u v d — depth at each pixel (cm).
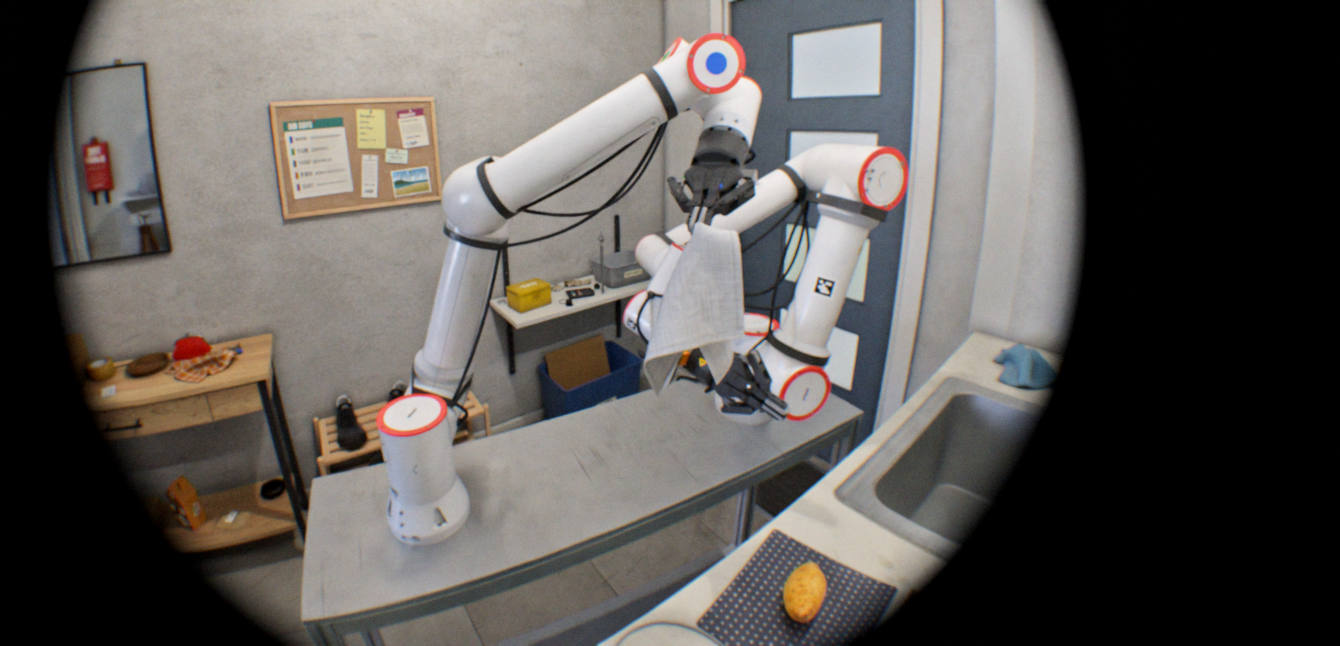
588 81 220.6
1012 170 106.3
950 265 139.0
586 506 77.9
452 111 188.0
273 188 157.3
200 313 148.9
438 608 62.4
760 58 196.0
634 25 230.4
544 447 94.0
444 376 81.4
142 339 139.0
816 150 89.8
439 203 190.5
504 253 208.5
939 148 138.2
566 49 211.9
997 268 112.0
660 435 96.2
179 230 142.6
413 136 179.8
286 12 151.1
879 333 164.7
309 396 172.6
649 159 83.4
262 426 164.1
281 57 152.6
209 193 146.4
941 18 129.9
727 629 49.2
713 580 56.8
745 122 68.3
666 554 151.5
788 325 86.1
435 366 81.9
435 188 187.6
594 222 234.4
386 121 173.9
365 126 170.0
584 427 100.1
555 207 220.7
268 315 161.4
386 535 71.5
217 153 146.1
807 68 179.5
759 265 210.8
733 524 161.9
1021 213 105.3
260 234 156.9
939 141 137.9
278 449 138.8
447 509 72.2
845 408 99.6
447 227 78.7
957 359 104.7
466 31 186.3
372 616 58.3
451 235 77.2
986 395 87.9
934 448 88.2
